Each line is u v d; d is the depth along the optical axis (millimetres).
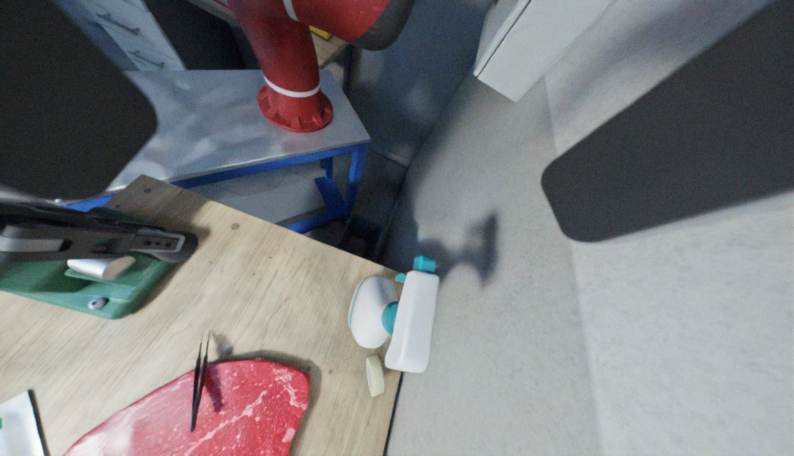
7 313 234
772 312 89
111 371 246
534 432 152
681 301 113
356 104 1343
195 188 1121
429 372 300
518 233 247
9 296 239
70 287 233
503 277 241
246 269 334
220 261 325
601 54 240
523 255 227
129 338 261
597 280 153
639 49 197
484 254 292
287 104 467
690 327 107
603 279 150
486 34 403
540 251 209
